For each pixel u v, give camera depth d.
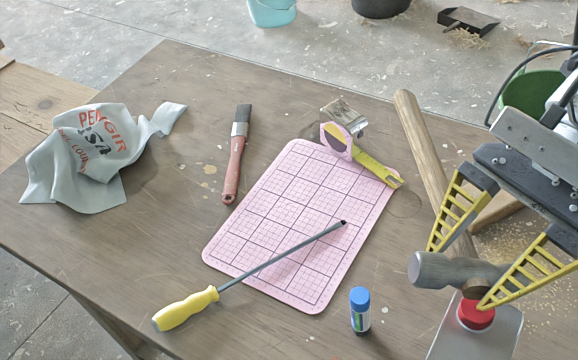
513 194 0.438
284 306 0.721
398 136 0.914
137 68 1.156
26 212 0.903
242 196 0.866
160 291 0.763
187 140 0.976
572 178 0.363
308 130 0.953
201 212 0.854
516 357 0.636
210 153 0.945
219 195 0.874
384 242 0.771
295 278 0.745
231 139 0.947
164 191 0.896
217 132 0.981
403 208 0.808
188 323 0.722
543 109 2.003
